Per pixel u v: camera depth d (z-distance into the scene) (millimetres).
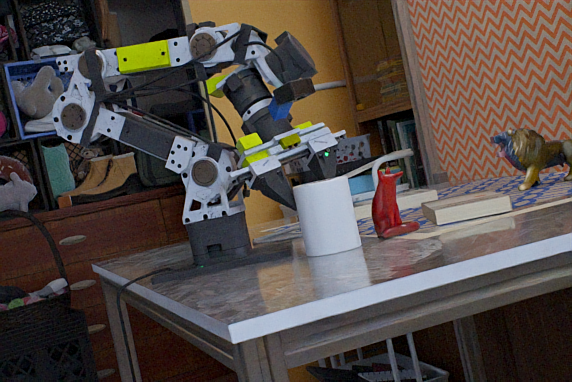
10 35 3542
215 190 1198
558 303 1930
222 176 1198
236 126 2766
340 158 2449
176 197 3698
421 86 2125
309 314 773
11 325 2673
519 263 851
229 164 1195
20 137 3570
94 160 3672
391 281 803
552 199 1218
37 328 2677
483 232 1012
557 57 1638
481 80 1887
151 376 3628
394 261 922
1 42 3549
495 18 1794
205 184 1198
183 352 3681
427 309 835
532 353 2072
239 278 1055
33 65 3624
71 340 2726
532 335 2056
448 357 2472
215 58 1179
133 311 3613
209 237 1203
